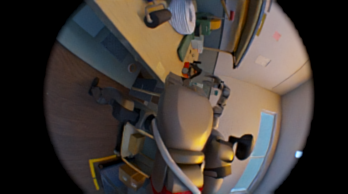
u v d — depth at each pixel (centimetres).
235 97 112.1
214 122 46.2
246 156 20.5
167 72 27.8
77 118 35.7
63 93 19.9
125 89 98.5
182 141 7.5
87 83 45.7
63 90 19.6
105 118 72.4
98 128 61.8
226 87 48.8
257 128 86.5
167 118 8.2
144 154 116.0
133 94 102.4
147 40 14.6
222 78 126.3
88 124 48.8
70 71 24.2
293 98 42.8
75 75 30.6
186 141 7.6
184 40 30.5
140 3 7.7
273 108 83.5
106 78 67.1
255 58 63.4
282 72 46.2
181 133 7.8
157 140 7.4
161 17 10.8
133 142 88.5
